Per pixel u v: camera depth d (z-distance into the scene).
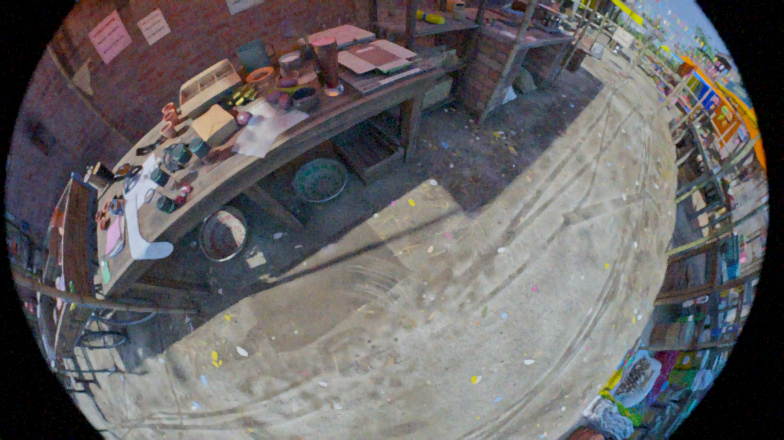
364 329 1.116
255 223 1.373
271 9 1.244
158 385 0.727
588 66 2.683
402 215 1.400
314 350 1.055
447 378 0.978
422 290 1.210
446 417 0.851
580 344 0.981
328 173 1.504
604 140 1.764
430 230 1.358
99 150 0.918
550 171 1.552
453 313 1.149
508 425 0.767
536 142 1.674
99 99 0.648
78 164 0.735
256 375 0.948
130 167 0.656
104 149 0.968
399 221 1.383
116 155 1.130
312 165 1.557
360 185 1.487
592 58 2.998
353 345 1.075
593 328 1.016
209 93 0.684
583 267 1.220
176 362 0.886
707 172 0.805
